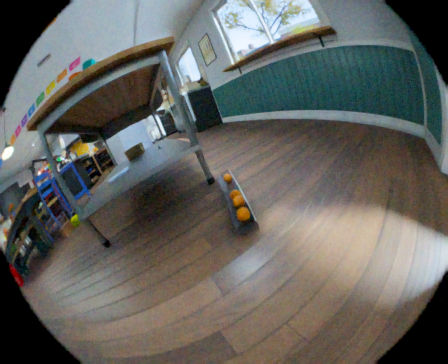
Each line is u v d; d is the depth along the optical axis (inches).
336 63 32.67
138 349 5.77
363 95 31.46
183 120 27.02
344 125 40.67
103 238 23.13
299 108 60.08
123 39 56.01
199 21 66.23
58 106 11.68
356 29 15.72
